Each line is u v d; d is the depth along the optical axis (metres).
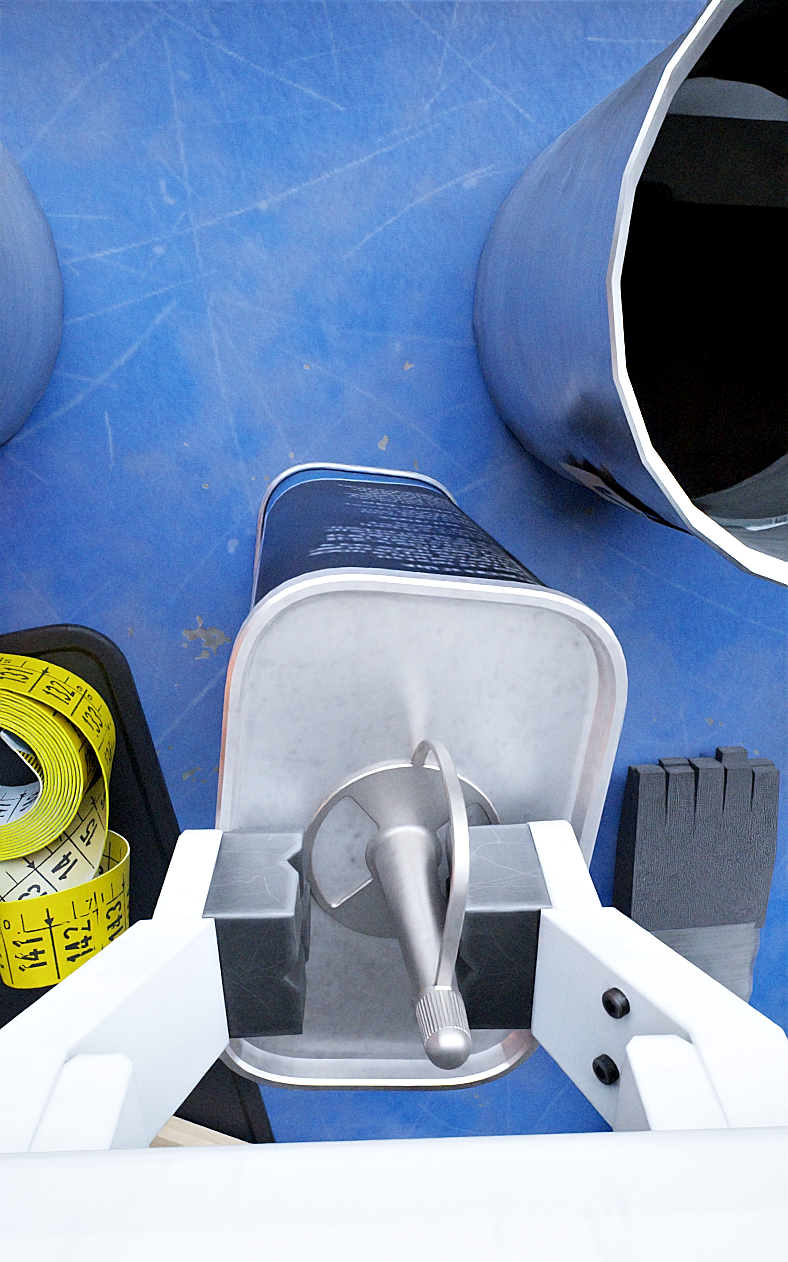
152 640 0.203
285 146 0.173
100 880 0.183
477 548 0.123
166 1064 0.083
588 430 0.134
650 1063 0.068
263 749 0.102
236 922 0.087
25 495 0.189
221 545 0.197
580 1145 0.055
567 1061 0.089
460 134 0.176
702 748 0.230
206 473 0.192
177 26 0.164
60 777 0.188
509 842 0.097
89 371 0.182
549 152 0.158
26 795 0.202
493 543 0.132
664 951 0.081
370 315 0.185
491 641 0.100
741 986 0.240
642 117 0.098
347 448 0.193
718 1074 0.067
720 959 0.235
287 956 0.089
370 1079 0.116
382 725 0.102
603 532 0.207
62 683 0.193
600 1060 0.082
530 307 0.143
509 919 0.088
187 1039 0.086
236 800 0.101
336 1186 0.052
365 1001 0.115
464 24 0.169
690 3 0.173
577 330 0.123
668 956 0.080
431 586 0.093
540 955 0.089
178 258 0.177
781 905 0.251
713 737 0.229
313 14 0.166
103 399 0.184
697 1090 0.066
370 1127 0.260
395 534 0.125
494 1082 0.260
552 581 0.210
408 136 0.175
